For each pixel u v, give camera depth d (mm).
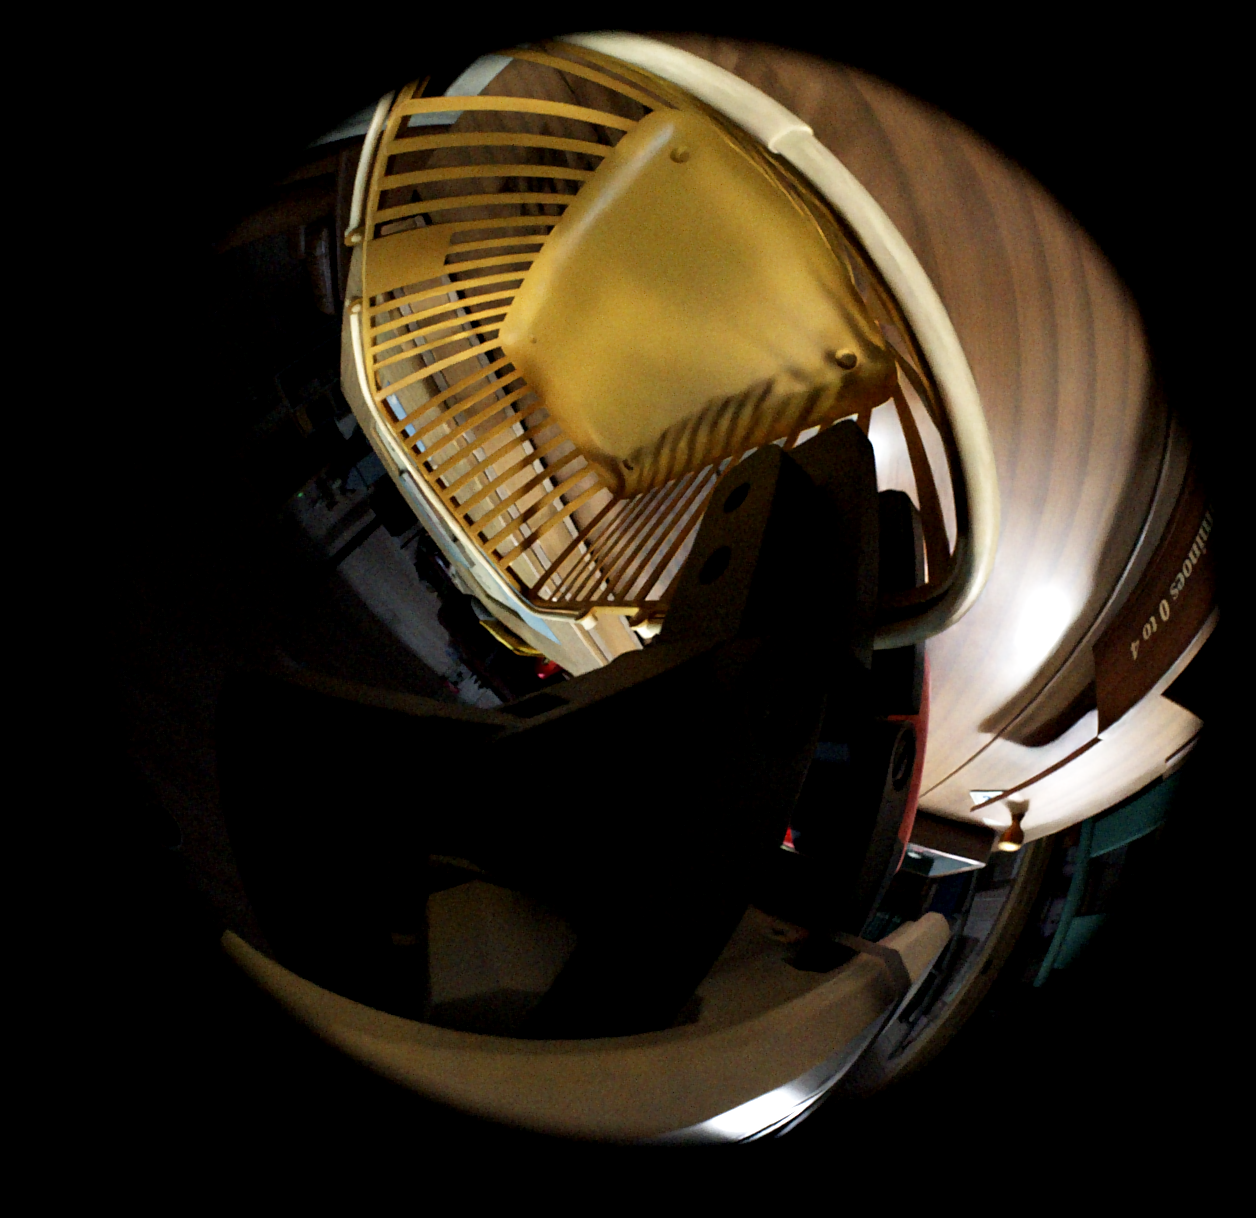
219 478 1783
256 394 1898
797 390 91
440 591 4387
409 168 321
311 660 2974
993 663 102
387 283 57
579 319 114
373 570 4114
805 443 53
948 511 85
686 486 123
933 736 158
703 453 130
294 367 2075
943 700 136
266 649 2117
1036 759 102
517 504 207
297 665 2444
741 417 111
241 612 1837
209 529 1620
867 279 54
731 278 74
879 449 90
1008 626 89
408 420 122
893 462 89
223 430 1676
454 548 381
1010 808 89
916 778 89
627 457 162
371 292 55
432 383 144
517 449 196
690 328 95
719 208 56
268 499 3707
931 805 210
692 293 84
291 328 1920
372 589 4157
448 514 138
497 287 121
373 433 308
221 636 1614
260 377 1871
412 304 116
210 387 1218
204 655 1308
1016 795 82
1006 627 89
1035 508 60
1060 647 71
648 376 120
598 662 295
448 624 3161
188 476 1213
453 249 61
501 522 203
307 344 2075
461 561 408
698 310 88
